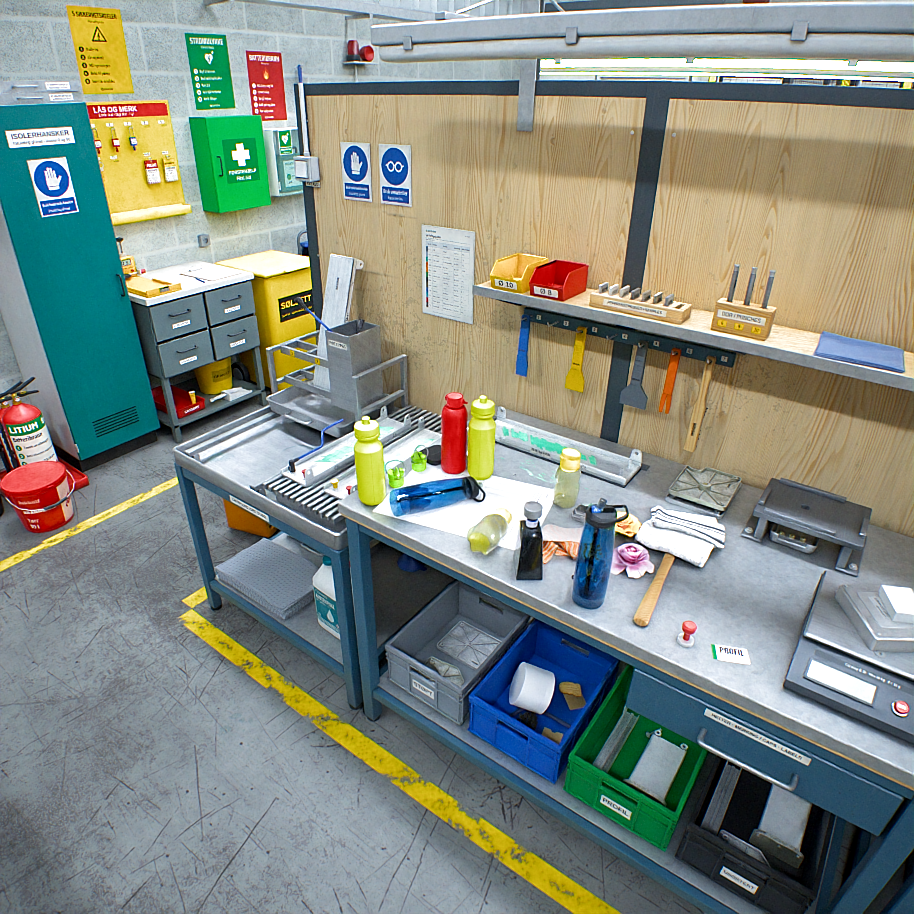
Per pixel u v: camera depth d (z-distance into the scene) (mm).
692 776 1586
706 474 1777
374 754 2012
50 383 3222
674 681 1251
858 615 1166
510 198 1864
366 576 1804
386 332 2398
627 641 1255
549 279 1818
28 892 1613
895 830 1071
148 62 3477
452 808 1856
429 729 1915
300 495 1894
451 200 1989
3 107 2611
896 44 921
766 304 1435
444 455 1776
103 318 3271
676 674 1213
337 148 2179
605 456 1870
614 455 1860
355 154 2136
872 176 1318
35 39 3001
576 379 1913
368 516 1621
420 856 1733
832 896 1622
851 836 1763
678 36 1098
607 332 1837
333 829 1796
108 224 3139
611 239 1731
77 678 2252
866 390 1496
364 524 1644
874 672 1100
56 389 3203
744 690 1146
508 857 1731
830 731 1066
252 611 2356
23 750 1988
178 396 4096
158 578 2737
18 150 2711
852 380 1507
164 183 3773
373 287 2345
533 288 1737
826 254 1433
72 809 1823
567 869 1702
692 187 1551
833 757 1097
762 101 1385
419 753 2017
